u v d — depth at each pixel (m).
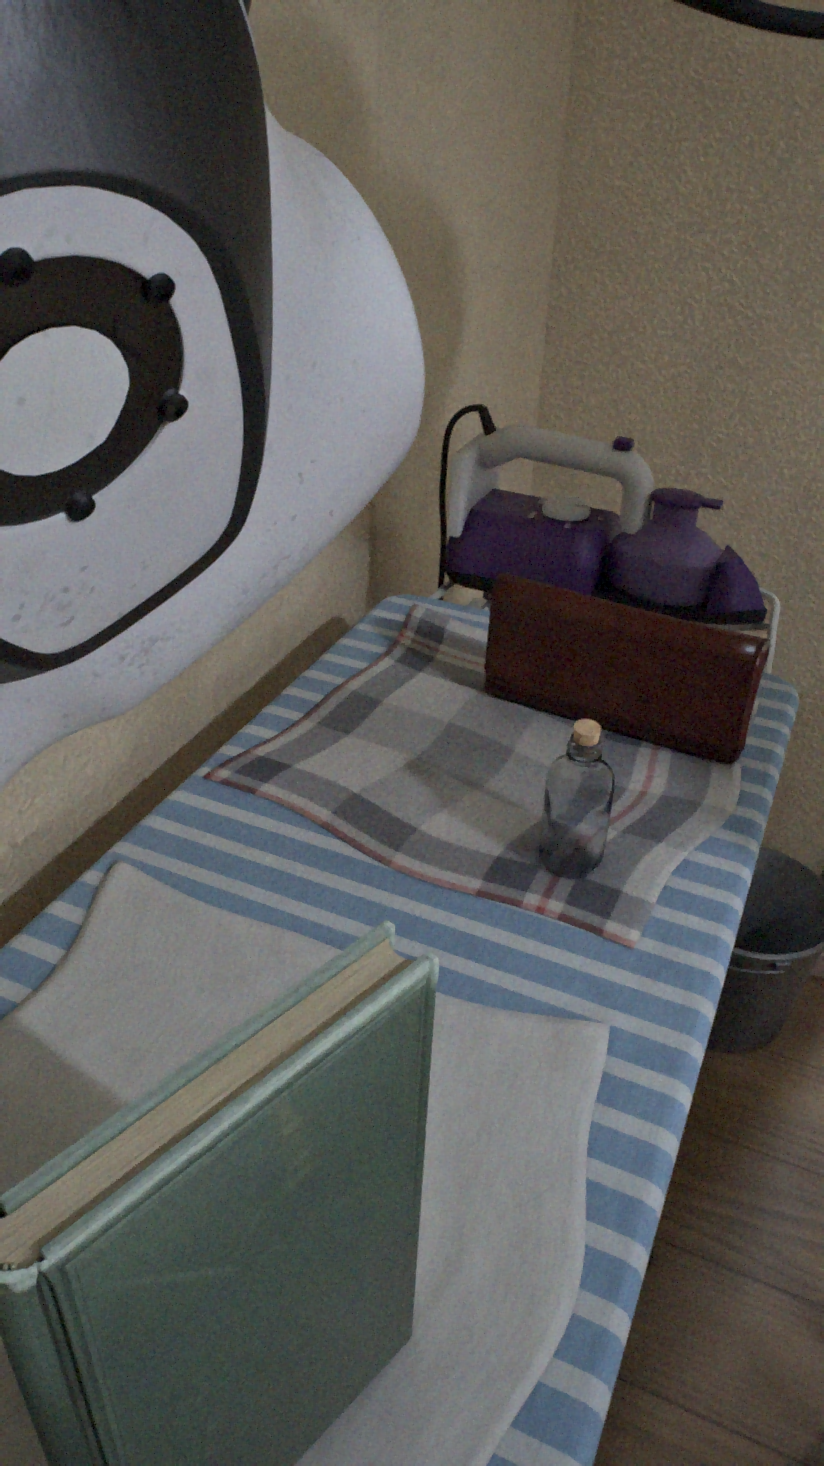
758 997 1.533
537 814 0.684
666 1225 1.386
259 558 0.195
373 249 0.184
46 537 0.125
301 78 0.767
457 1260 0.433
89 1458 0.262
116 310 0.108
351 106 0.839
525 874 0.634
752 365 1.356
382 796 0.697
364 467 0.203
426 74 0.942
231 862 0.639
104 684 0.188
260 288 0.121
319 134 0.807
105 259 0.103
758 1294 1.312
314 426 0.183
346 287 0.175
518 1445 0.377
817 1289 1.320
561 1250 0.437
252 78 0.115
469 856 0.647
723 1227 1.386
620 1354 0.411
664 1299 1.304
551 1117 0.490
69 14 0.089
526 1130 0.485
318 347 0.172
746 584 0.915
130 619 0.155
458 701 0.800
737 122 1.232
